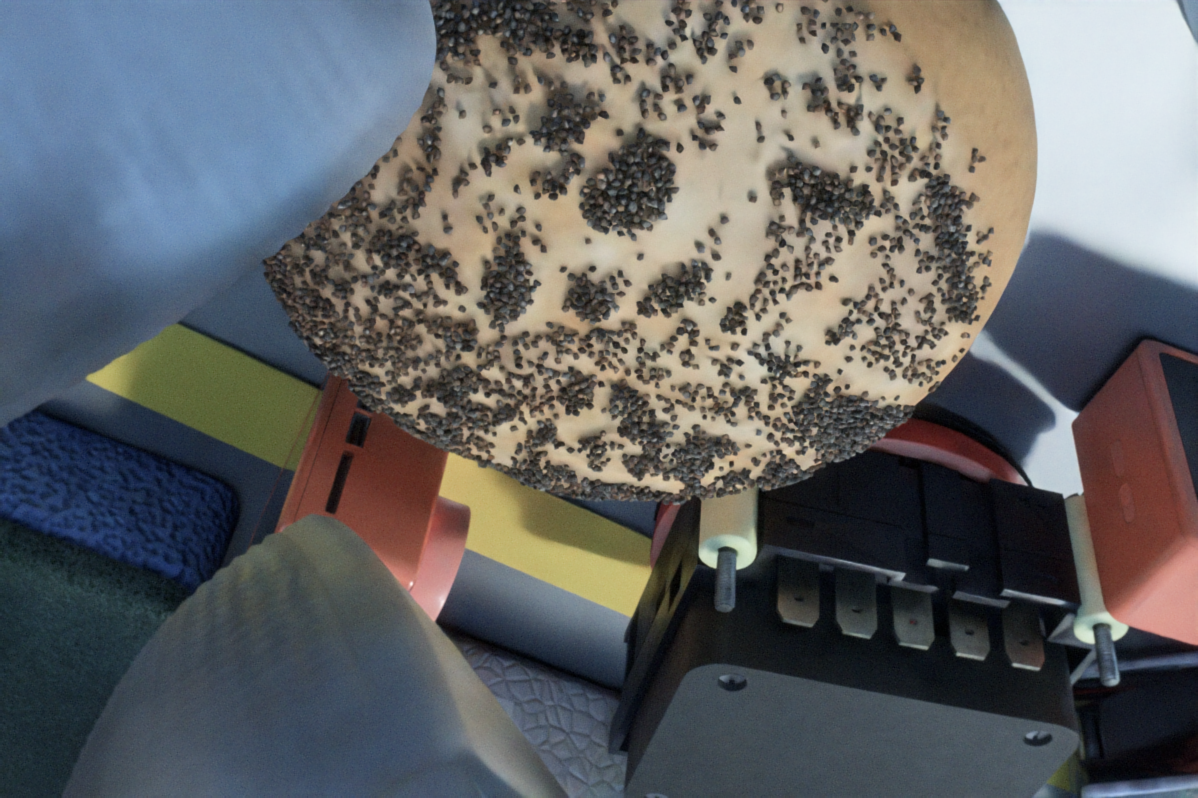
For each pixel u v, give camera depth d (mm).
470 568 271
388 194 151
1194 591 198
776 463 179
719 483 184
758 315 155
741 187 148
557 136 144
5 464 237
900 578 207
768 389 164
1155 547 198
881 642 212
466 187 148
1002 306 222
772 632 208
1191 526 192
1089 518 217
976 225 161
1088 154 202
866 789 222
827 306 157
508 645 287
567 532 261
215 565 247
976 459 228
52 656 243
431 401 171
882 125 148
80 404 247
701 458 173
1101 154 202
